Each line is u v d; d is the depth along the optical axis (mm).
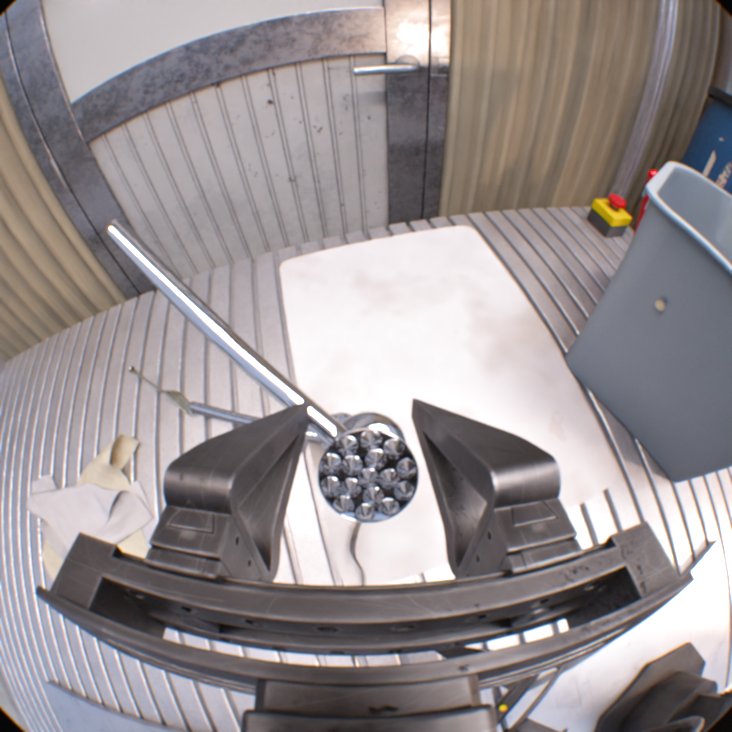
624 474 306
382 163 640
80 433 365
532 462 71
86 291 644
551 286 456
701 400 202
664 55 205
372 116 538
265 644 59
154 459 347
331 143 573
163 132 437
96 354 446
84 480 314
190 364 417
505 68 463
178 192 557
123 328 465
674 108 476
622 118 553
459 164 679
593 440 325
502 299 441
